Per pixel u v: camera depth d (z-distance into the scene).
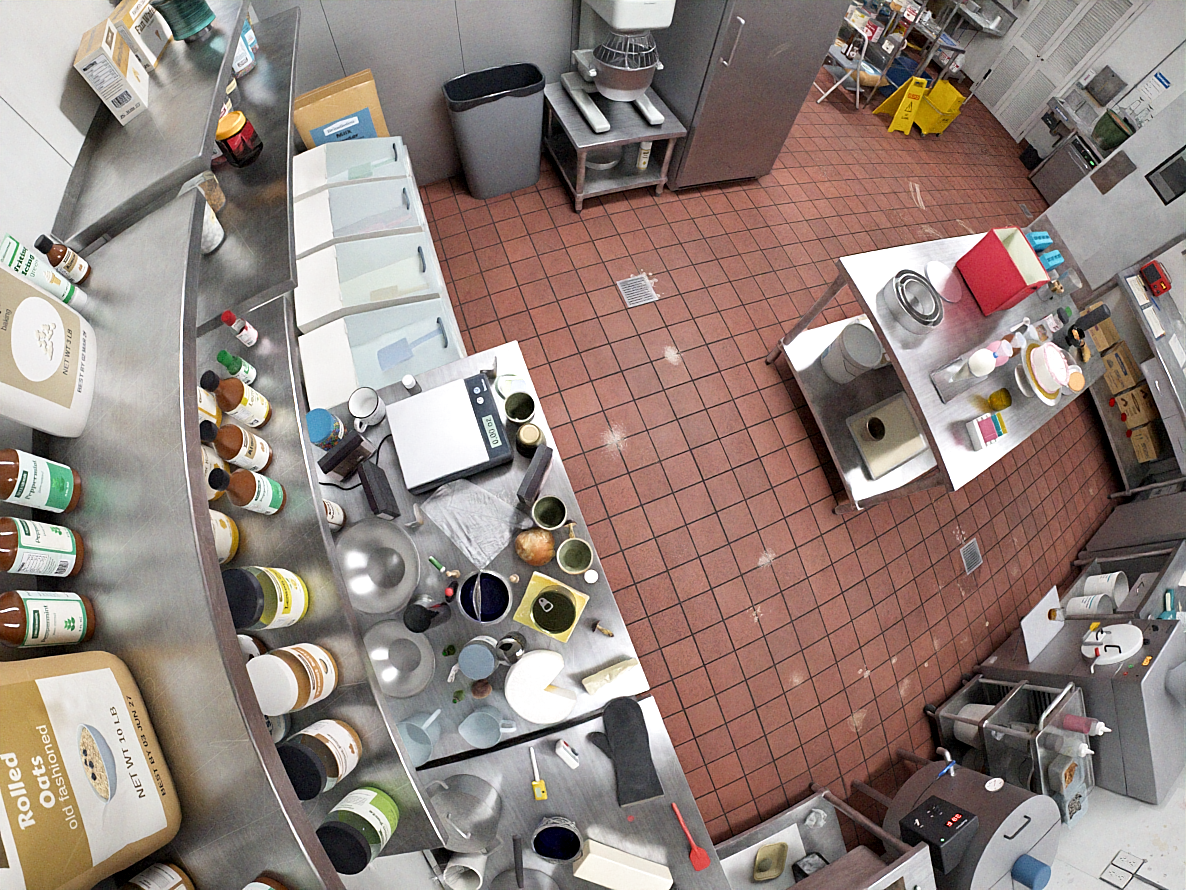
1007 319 1.571
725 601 2.102
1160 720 0.903
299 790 0.463
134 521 0.370
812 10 1.411
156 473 0.385
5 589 0.267
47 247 0.361
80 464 0.378
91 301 0.434
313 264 1.501
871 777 1.874
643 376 2.356
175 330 0.427
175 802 0.285
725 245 2.600
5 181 0.307
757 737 1.938
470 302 2.415
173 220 0.470
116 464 0.383
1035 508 2.309
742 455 2.281
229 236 0.841
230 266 0.820
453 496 1.263
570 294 2.453
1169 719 0.902
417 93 1.968
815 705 1.982
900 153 3.061
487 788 1.036
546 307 2.426
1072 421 2.517
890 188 2.904
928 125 3.015
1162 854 0.664
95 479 0.376
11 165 0.313
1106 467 2.442
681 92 2.045
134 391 0.405
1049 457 2.415
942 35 2.458
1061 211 2.554
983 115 3.578
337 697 0.636
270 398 0.751
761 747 1.924
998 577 2.178
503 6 1.634
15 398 0.279
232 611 0.519
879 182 2.908
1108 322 2.298
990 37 3.059
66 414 0.354
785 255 2.615
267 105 0.970
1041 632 1.662
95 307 0.432
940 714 1.810
